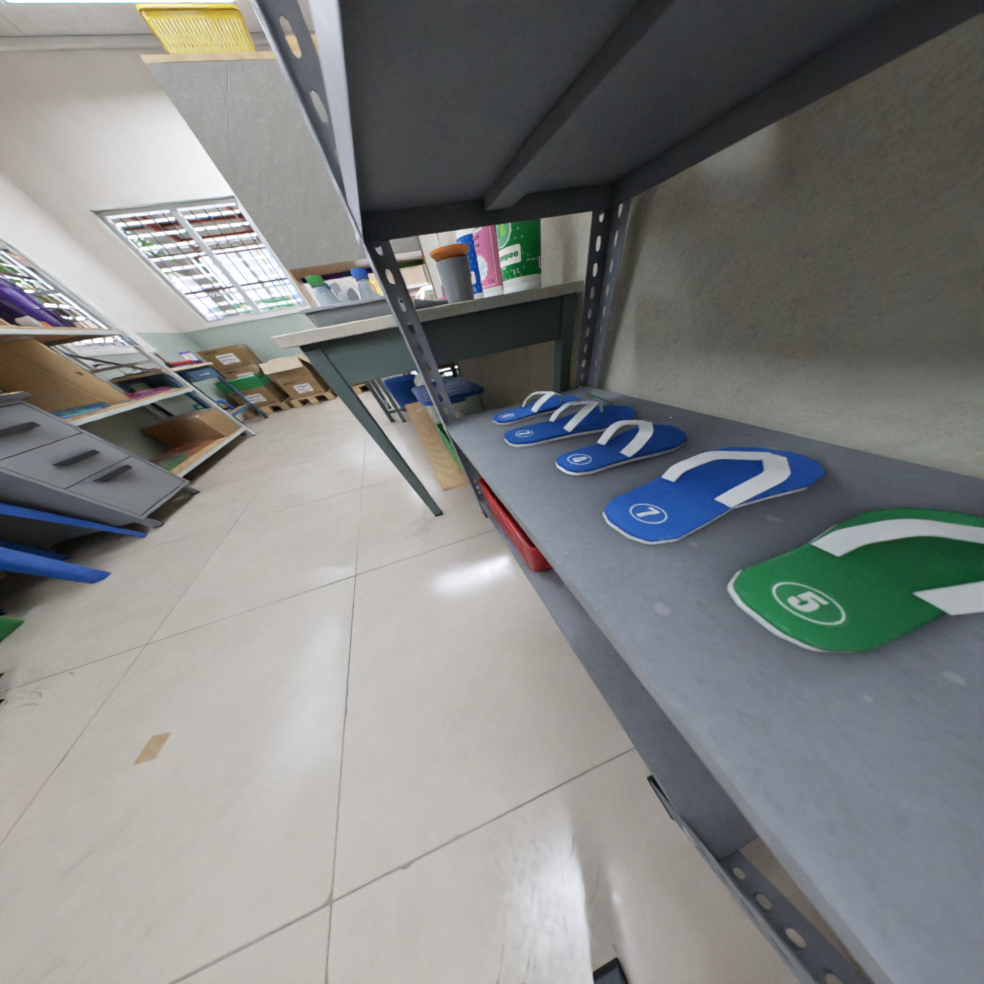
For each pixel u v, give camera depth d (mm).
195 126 845
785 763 107
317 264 1172
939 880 83
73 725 527
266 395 2854
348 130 140
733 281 300
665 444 309
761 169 244
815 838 93
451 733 423
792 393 301
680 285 349
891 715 114
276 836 362
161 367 1733
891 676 124
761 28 154
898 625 131
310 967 282
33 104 1685
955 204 179
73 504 956
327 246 1140
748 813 107
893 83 178
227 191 2154
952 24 147
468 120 182
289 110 875
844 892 84
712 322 337
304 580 754
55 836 398
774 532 199
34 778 464
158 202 2091
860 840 91
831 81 185
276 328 2929
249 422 2775
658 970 253
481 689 466
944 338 205
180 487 1312
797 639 135
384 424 1915
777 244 257
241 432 2127
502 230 436
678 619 159
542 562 490
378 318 398
